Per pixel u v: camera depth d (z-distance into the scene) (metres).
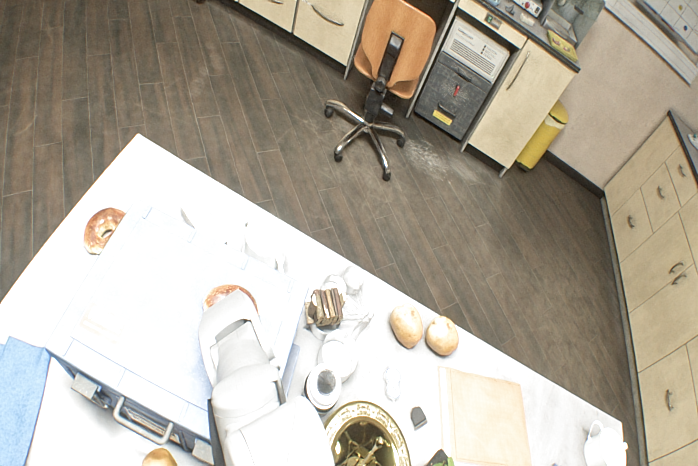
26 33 2.055
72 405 0.616
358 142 2.551
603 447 0.870
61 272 0.717
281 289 0.687
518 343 2.161
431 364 0.907
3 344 0.610
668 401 1.903
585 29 2.270
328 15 2.573
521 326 2.234
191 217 0.849
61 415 0.601
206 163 2.043
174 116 2.128
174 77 2.279
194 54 2.441
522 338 2.190
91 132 1.887
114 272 0.597
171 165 0.935
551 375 2.128
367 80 2.951
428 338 0.899
